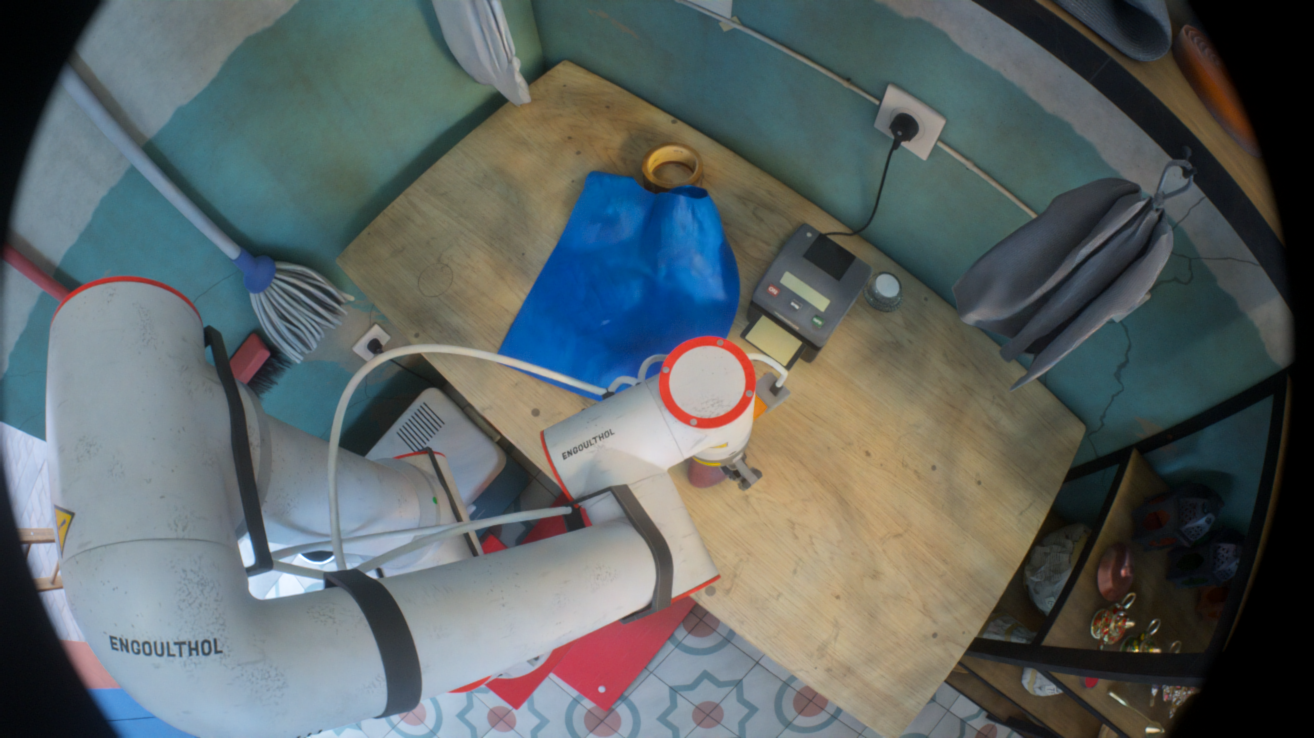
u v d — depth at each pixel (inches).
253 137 28.34
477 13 26.28
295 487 13.09
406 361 58.78
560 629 13.55
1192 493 20.93
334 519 12.26
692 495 31.17
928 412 31.99
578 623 14.11
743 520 30.56
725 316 34.08
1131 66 9.23
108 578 5.65
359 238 38.04
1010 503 29.70
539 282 35.83
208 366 10.50
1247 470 19.11
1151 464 27.33
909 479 30.73
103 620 5.39
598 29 37.41
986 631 35.42
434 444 52.33
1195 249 16.48
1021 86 19.24
